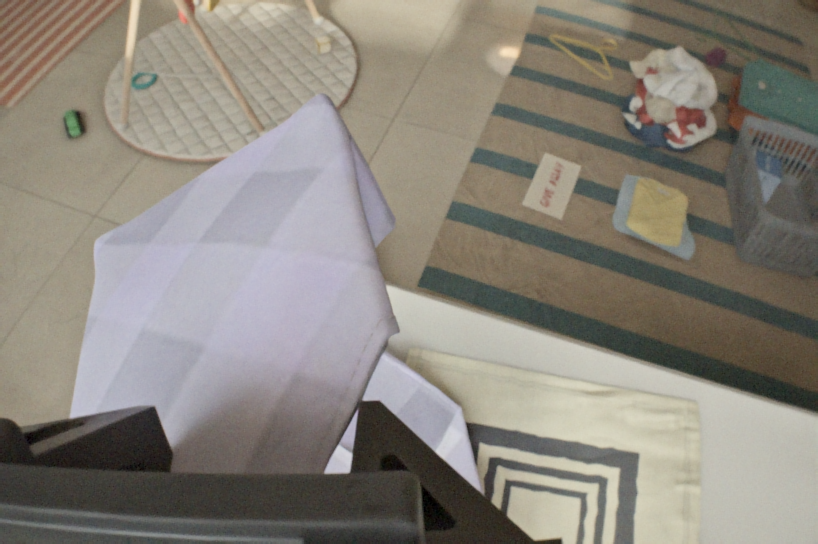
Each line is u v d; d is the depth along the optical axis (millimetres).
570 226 1466
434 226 1459
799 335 1291
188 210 194
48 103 1727
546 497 355
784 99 1597
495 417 386
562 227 1463
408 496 59
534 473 364
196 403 131
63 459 84
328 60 1809
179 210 198
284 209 162
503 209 1490
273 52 1833
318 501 59
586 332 1290
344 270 138
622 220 1458
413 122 1678
